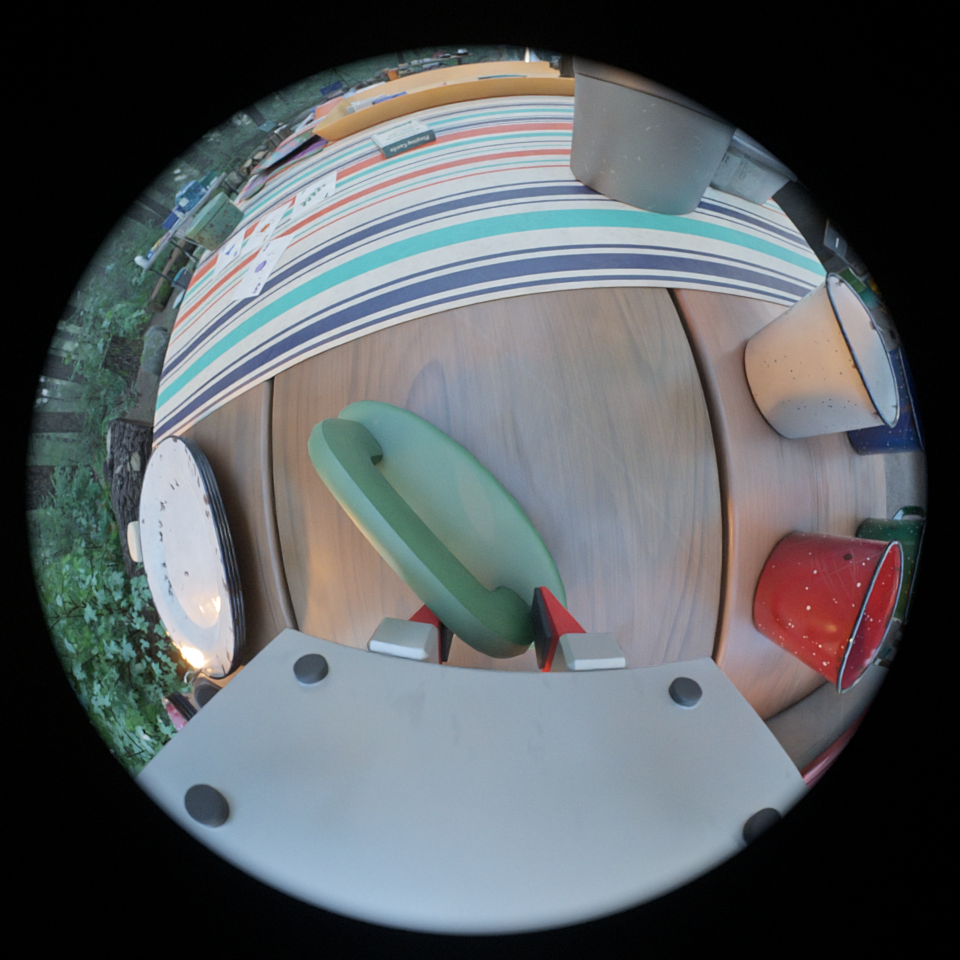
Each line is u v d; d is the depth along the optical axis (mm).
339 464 65
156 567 177
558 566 132
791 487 105
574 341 130
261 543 164
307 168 178
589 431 129
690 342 125
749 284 104
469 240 137
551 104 119
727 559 119
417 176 146
